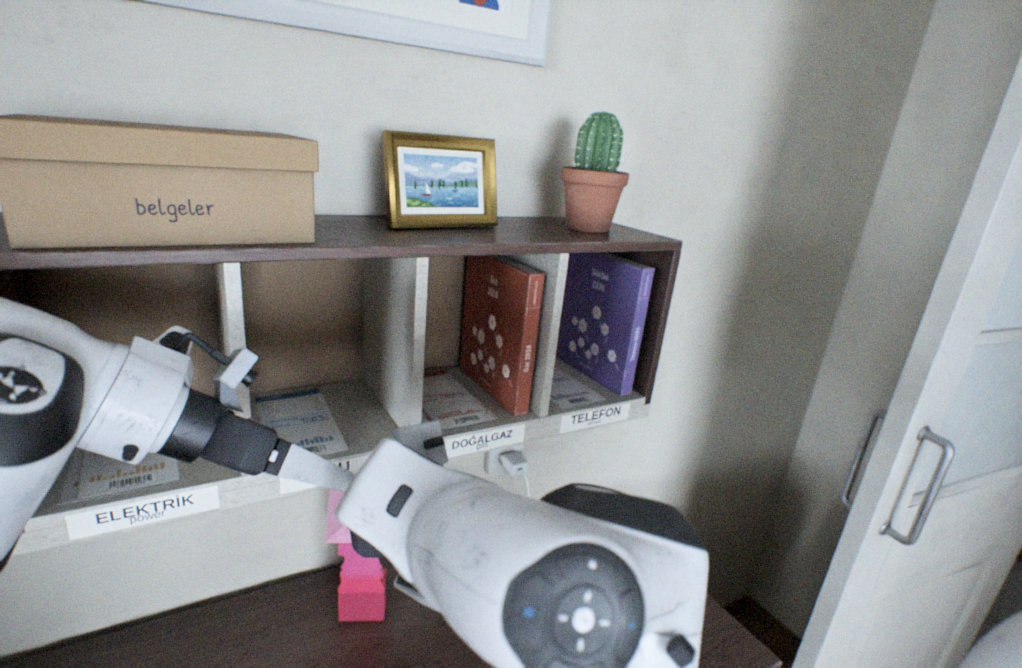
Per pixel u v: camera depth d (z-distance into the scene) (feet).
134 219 1.829
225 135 1.861
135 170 1.785
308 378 3.061
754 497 5.984
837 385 5.565
